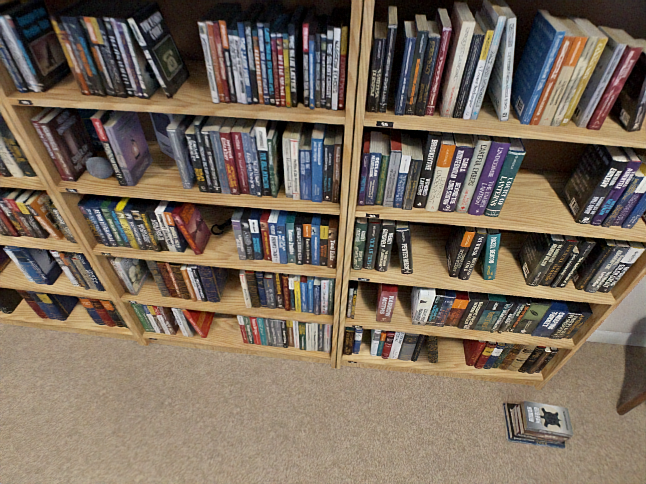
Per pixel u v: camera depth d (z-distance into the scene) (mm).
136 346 1898
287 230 1278
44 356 1852
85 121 1268
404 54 849
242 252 1369
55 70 1052
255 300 1568
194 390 1751
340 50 865
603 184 1019
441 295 1415
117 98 1002
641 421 1662
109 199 1327
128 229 1355
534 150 1251
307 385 1774
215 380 1785
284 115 956
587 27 821
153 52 934
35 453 1555
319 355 1779
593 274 1259
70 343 1902
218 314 1925
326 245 1308
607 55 824
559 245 1184
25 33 943
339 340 1652
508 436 1606
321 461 1557
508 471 1532
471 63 851
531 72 889
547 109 900
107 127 1075
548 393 1752
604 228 1106
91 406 1693
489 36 808
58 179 1223
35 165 1162
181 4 1067
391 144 1044
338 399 1731
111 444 1587
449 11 1005
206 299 1614
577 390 1761
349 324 1559
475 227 1208
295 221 1260
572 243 1180
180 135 1098
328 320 1568
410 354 1725
